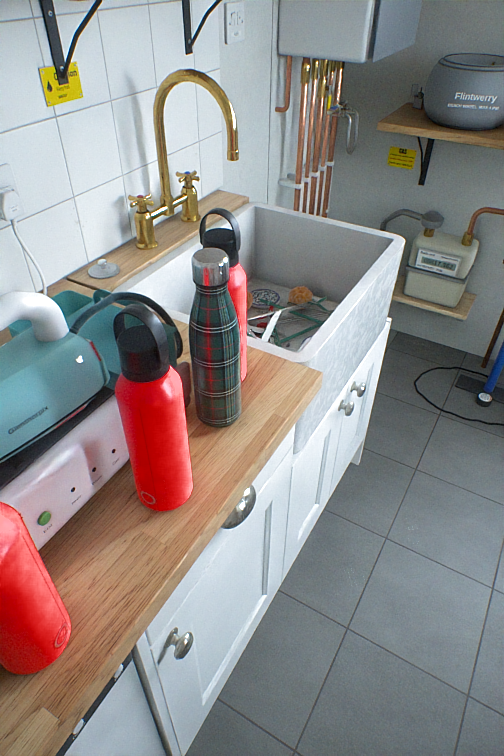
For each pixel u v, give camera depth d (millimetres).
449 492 1796
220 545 829
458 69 1567
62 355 570
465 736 1248
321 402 1091
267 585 1236
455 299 2106
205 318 649
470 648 1402
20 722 478
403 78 1910
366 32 1394
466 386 2204
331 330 979
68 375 573
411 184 2110
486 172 1946
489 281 2172
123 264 1148
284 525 1177
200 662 986
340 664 1367
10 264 975
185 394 764
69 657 521
